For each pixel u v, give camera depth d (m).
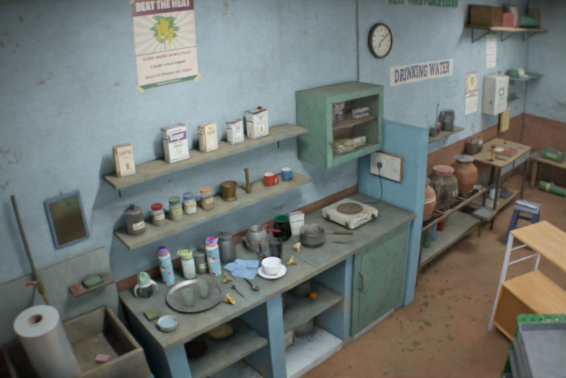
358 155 3.109
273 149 2.963
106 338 2.322
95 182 2.204
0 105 1.756
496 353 2.970
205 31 2.398
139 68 2.202
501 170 4.451
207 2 2.350
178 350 2.173
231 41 2.529
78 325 2.248
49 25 1.813
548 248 2.645
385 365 2.996
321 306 2.930
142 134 2.321
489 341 3.103
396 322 3.430
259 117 2.645
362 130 3.354
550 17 5.088
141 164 2.343
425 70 3.895
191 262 2.549
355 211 3.152
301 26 2.838
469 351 3.033
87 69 2.014
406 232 3.278
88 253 2.249
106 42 2.040
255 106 2.774
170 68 2.322
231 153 2.501
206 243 2.546
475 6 4.086
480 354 2.987
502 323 3.074
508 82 5.050
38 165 1.967
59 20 1.839
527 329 2.155
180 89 2.401
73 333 2.234
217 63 2.510
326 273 3.092
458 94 4.410
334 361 3.070
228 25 2.484
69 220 2.134
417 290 3.805
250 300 2.391
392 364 2.999
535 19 4.969
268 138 2.672
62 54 1.903
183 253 2.555
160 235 2.303
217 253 2.576
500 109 4.855
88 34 1.963
